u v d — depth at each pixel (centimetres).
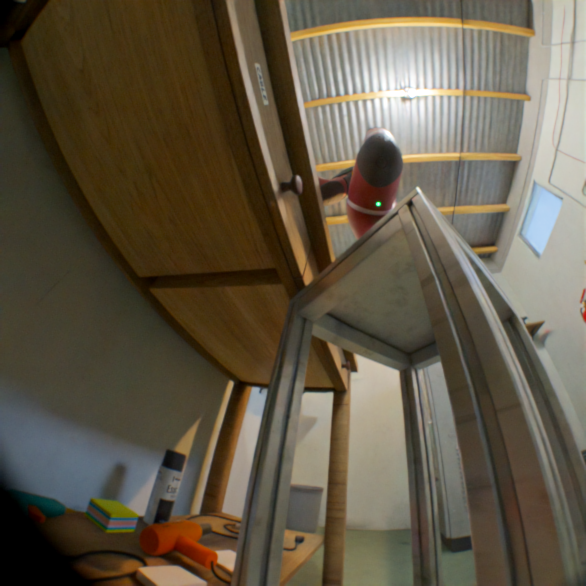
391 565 43.9
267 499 16.2
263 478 17.7
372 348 45.1
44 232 26.5
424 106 175.4
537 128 152.4
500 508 5.3
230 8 16.2
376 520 94.1
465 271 15.2
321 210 46.5
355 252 32.2
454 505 64.0
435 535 22.0
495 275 254.3
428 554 18.8
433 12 122.9
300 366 31.2
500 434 7.6
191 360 71.3
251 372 77.2
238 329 56.7
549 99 127.2
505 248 240.9
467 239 266.1
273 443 21.3
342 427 70.0
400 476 116.6
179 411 58.8
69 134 22.6
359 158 52.9
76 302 33.5
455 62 147.4
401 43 143.1
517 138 182.1
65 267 31.5
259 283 45.1
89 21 12.4
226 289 46.2
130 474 32.4
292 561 24.7
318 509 91.7
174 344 64.8
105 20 13.2
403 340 48.6
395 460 126.5
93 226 35.2
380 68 157.4
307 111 184.0
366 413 159.1
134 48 17.0
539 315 179.7
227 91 21.9
